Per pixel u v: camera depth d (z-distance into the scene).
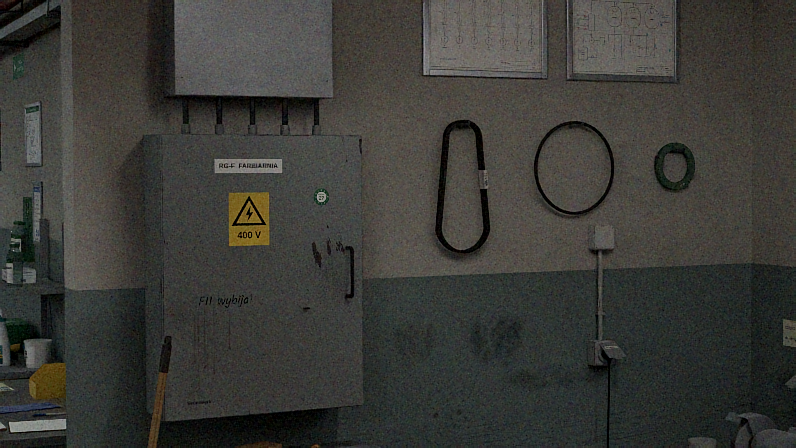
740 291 4.842
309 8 3.981
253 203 3.848
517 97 4.430
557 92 4.494
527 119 4.449
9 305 7.994
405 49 4.254
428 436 4.331
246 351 3.853
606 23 4.561
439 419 4.346
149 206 3.861
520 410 4.472
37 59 7.028
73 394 3.890
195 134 3.773
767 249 4.780
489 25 4.373
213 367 3.813
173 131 3.948
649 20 4.635
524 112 4.443
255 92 3.919
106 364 3.886
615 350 4.512
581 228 4.550
